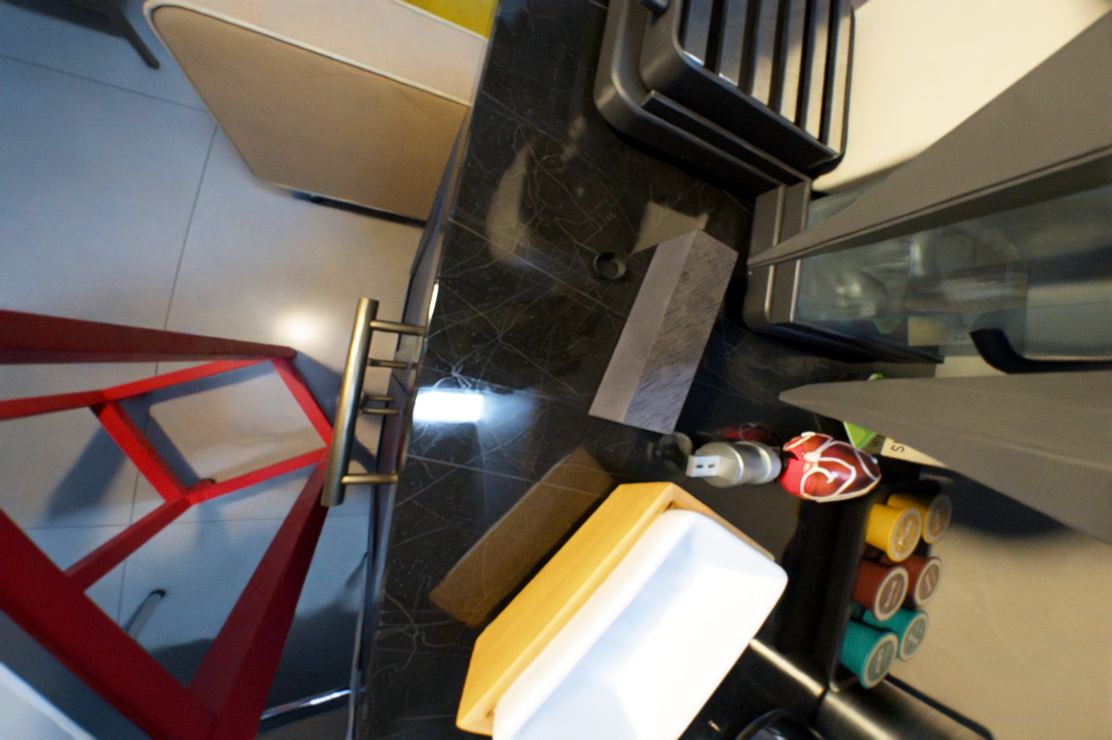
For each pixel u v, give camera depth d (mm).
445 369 138
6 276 636
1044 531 264
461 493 143
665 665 150
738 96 137
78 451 692
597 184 163
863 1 448
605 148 164
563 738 115
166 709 150
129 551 498
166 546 758
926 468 335
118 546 487
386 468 515
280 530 390
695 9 124
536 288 152
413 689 137
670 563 161
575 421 163
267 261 819
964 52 136
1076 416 57
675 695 142
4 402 444
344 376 218
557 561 153
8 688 109
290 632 866
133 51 690
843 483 184
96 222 687
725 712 223
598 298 165
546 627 120
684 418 192
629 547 134
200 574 785
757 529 224
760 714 240
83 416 694
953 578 303
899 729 238
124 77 688
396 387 487
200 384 776
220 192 772
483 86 138
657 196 178
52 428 674
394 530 132
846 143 174
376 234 915
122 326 274
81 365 689
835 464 186
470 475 144
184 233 750
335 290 883
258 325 818
